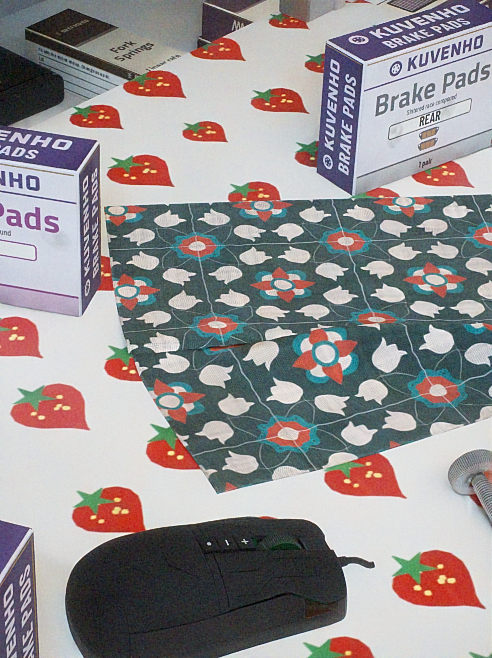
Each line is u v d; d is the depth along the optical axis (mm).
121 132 1027
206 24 1585
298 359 823
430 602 703
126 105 1056
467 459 746
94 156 836
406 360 826
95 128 1030
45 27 1577
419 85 961
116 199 961
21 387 813
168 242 923
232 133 1031
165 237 928
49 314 865
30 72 1542
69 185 819
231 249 920
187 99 1066
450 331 814
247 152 1012
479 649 682
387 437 790
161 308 870
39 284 856
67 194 822
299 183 984
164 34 1691
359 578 713
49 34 1565
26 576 607
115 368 829
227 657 673
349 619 693
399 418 803
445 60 965
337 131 964
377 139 961
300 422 797
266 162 1003
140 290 884
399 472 772
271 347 824
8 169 822
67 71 1565
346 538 734
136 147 1012
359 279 900
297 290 889
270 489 758
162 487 757
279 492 757
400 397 816
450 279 904
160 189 973
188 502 749
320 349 824
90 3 1746
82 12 1727
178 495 753
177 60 1111
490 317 874
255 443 783
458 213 961
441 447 788
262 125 1041
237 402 808
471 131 1010
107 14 1725
